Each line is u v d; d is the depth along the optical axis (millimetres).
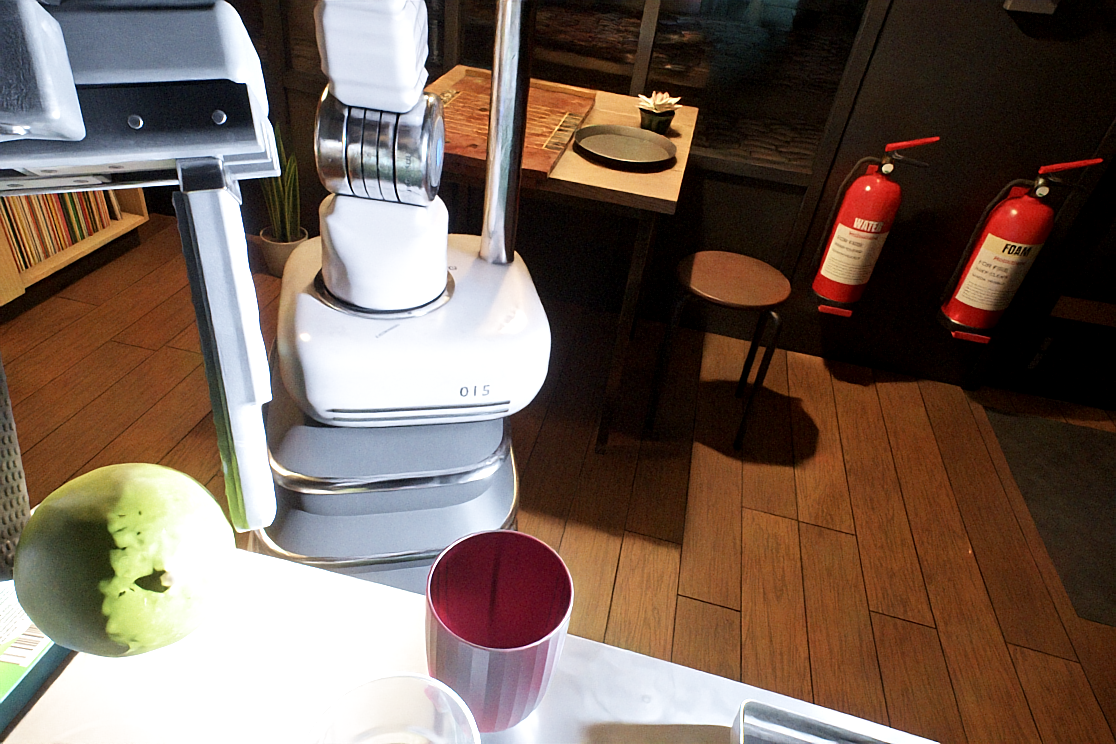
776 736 467
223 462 265
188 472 1810
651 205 1573
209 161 261
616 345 1823
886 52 2035
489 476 981
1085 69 1976
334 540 926
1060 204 2150
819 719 452
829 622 1667
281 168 2431
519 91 927
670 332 1951
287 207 2458
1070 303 2307
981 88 2038
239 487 265
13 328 2187
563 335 2484
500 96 930
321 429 947
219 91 253
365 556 929
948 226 2238
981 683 1598
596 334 2513
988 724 1526
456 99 1872
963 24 1972
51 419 1909
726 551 1795
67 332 2199
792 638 1621
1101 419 2438
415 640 493
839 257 2190
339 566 921
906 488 2059
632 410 2196
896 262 2325
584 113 1902
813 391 2384
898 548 1874
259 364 271
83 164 254
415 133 811
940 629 1693
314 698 456
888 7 1983
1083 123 2038
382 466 936
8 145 241
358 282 890
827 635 1639
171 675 460
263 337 2284
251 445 267
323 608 505
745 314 2534
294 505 932
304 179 2624
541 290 2655
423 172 825
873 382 2465
